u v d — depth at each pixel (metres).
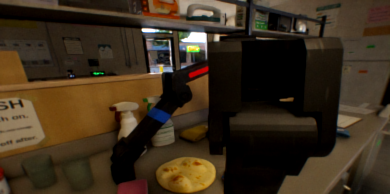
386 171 1.734
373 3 3.310
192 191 0.488
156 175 0.558
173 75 0.532
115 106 0.585
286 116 0.133
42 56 3.760
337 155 0.652
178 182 0.504
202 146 0.747
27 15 0.690
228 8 4.711
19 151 0.586
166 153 0.700
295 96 0.153
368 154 1.185
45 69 3.852
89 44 4.211
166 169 0.573
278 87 0.151
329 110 0.126
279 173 0.155
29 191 0.514
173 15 0.904
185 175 0.551
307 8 4.073
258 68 0.144
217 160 0.642
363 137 0.785
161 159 0.659
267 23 1.379
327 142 0.129
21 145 0.584
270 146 0.132
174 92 0.552
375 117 1.025
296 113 0.134
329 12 3.806
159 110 0.545
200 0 3.992
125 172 0.528
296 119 0.131
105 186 0.526
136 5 0.847
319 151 0.134
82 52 4.164
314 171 0.566
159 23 0.917
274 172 0.155
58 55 3.922
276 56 0.138
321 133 0.128
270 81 0.149
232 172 0.158
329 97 0.124
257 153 0.138
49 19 0.762
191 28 1.099
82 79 0.639
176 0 0.892
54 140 0.637
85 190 0.512
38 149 0.603
